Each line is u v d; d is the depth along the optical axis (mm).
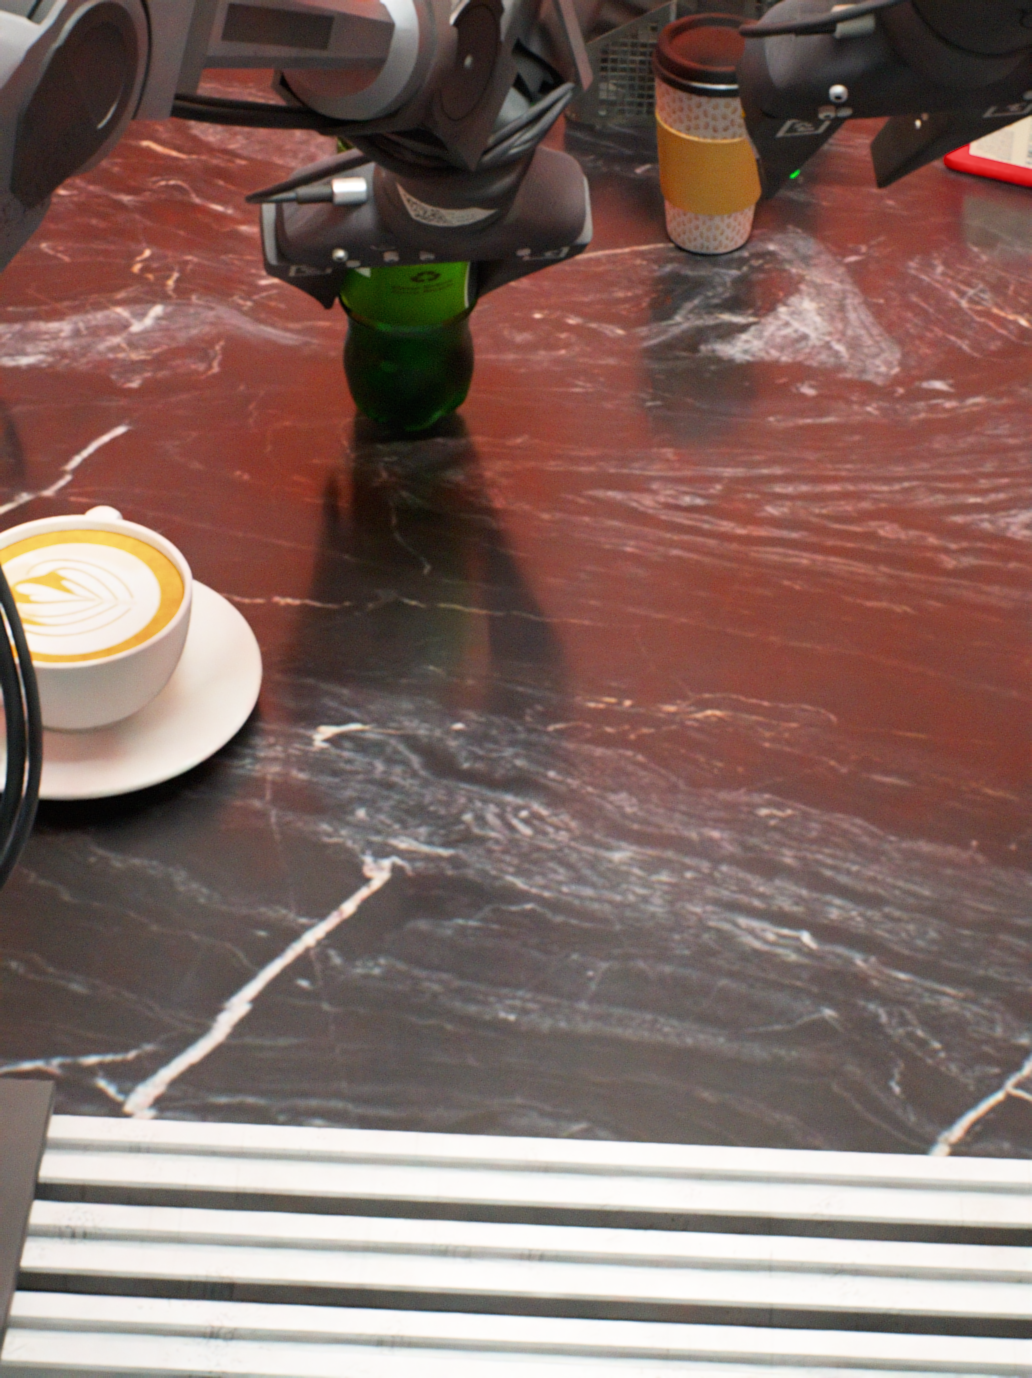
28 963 1179
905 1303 1025
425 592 1353
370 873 1219
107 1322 1015
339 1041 1152
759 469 1425
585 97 1645
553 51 1188
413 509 1397
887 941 1196
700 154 1513
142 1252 1036
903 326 1515
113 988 1170
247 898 1208
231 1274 1030
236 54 983
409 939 1192
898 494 1412
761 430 1448
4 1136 1066
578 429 1446
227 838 1233
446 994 1171
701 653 1324
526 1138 1079
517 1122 1123
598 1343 1011
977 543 1386
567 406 1460
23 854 1224
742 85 1150
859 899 1213
